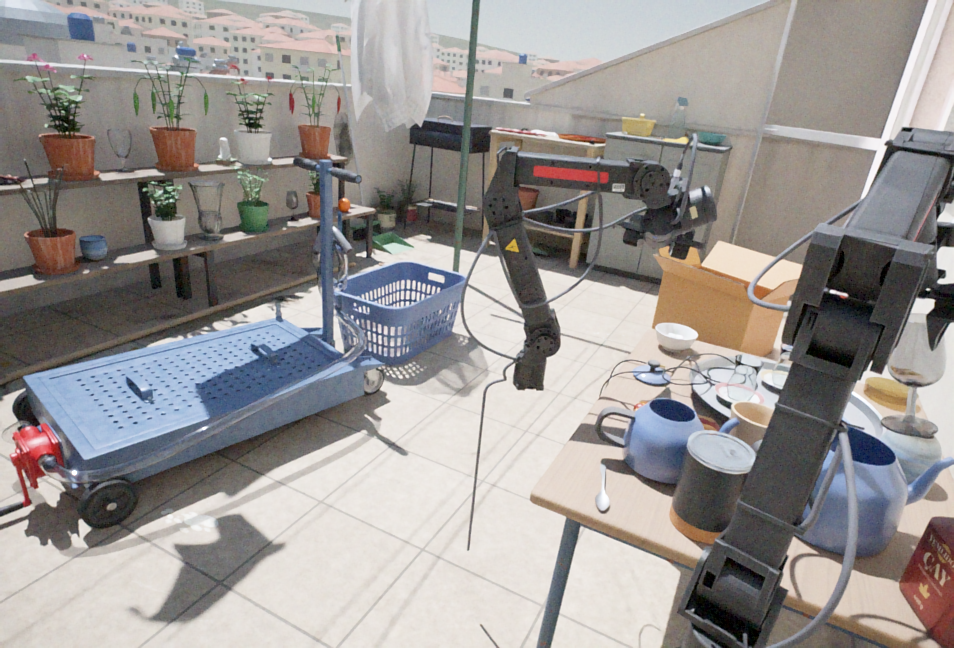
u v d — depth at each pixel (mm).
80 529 1420
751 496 548
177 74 2817
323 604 1291
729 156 3723
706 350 1388
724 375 1259
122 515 1447
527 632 1277
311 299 2955
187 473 1646
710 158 3381
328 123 3832
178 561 1361
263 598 1290
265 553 1408
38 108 2358
